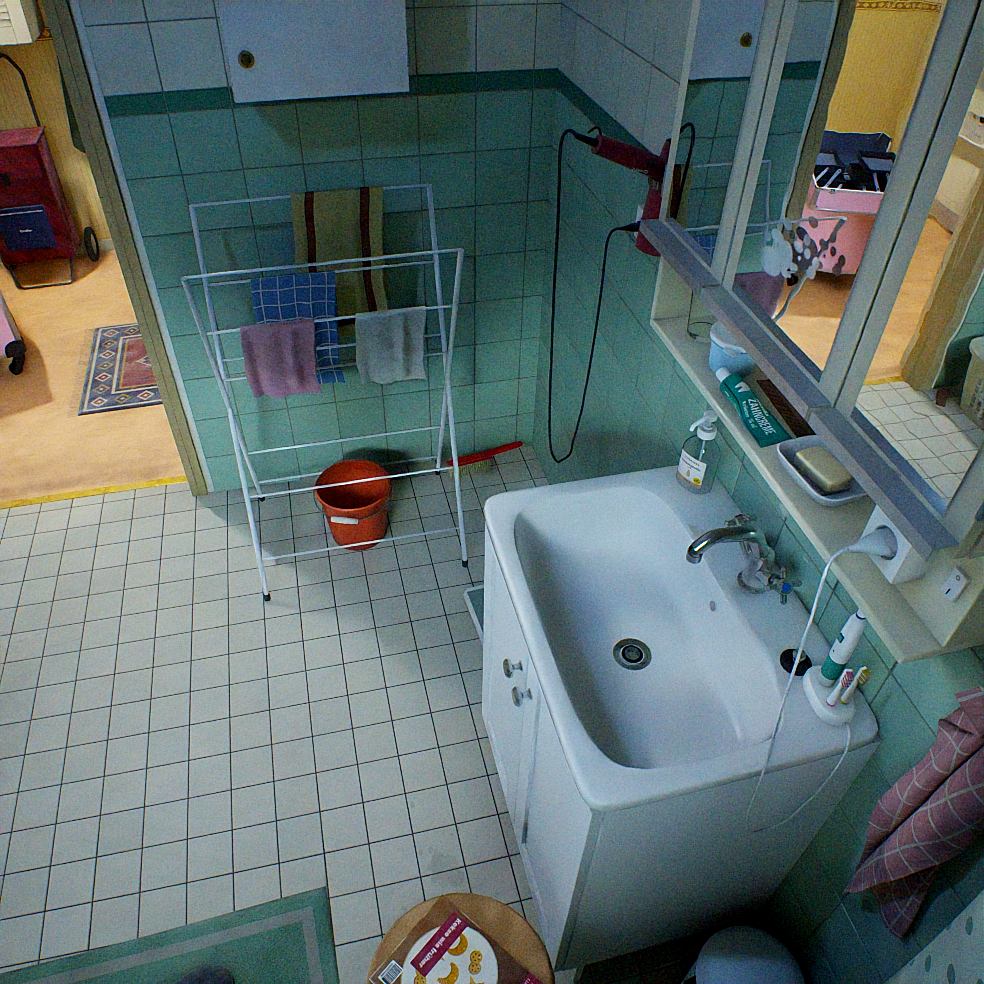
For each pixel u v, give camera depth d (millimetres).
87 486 2679
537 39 1959
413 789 1912
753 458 1083
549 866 1438
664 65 1457
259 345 1876
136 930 1654
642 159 1281
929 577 849
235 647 2207
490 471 2777
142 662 2162
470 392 2653
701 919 1524
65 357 3257
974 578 785
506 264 2366
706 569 1348
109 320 3477
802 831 1313
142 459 2788
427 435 2731
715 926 1587
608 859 1171
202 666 2158
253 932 1656
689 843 1211
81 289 3681
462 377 2603
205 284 1997
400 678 2146
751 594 1294
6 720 2015
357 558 2464
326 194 1988
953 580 807
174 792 1889
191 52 1791
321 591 2364
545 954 1233
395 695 2106
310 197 1983
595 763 1069
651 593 1468
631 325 1813
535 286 2441
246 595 2348
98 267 3844
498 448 2759
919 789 1001
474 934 1248
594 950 1485
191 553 2464
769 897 1542
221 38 1788
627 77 1621
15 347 3068
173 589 2356
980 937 502
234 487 2675
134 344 3326
